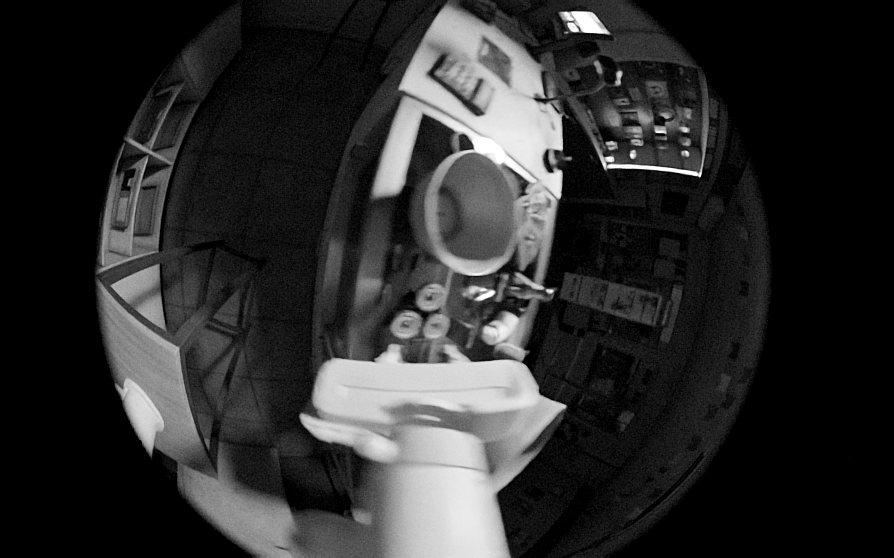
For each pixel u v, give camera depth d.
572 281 1.704
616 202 1.968
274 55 0.506
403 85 0.252
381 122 0.344
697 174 0.526
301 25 0.448
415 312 0.338
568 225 2.784
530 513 1.553
